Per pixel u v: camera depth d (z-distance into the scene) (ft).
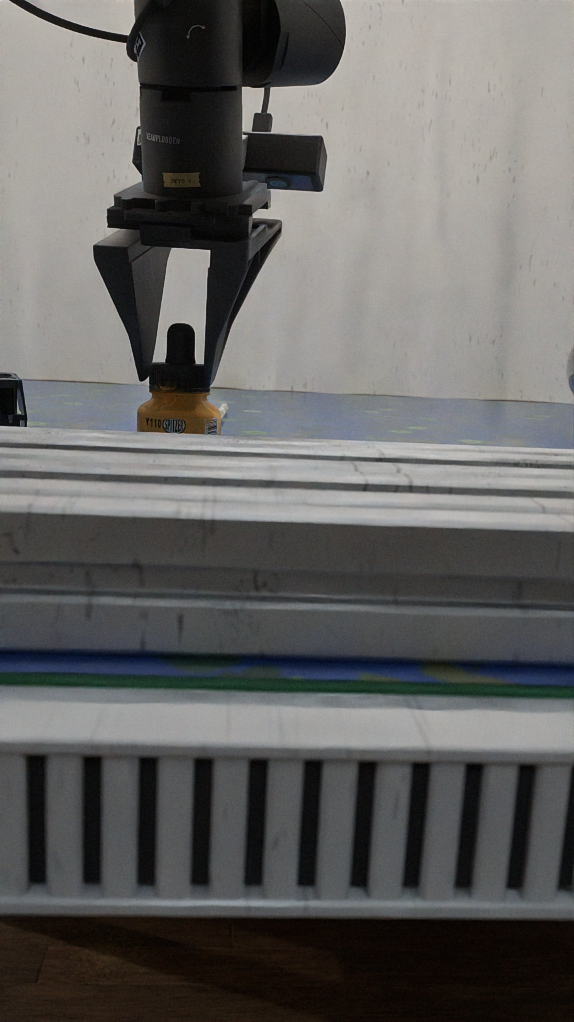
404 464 1.106
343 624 0.803
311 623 0.801
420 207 3.917
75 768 0.669
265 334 3.968
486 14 3.757
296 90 3.799
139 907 0.691
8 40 3.693
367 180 3.873
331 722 0.711
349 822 0.690
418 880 0.714
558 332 4.063
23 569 0.801
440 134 3.845
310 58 1.701
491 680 0.787
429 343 4.009
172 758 0.672
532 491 1.000
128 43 1.571
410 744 0.680
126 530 0.775
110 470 0.973
